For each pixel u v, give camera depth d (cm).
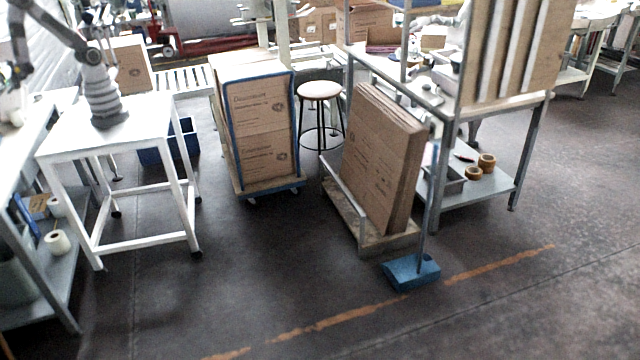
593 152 312.1
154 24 544.9
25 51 163.3
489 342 183.5
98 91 191.7
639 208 254.3
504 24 175.2
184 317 203.5
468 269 220.6
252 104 234.5
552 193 272.0
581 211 255.1
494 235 241.5
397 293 209.8
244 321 200.0
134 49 279.1
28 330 200.1
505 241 236.8
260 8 302.8
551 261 221.8
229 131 251.3
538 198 268.4
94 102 194.1
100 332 197.9
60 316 185.9
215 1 593.3
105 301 214.0
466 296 205.7
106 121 198.1
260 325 197.7
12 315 183.8
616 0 369.6
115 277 228.2
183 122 350.7
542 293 204.3
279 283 219.3
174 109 239.3
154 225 265.0
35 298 189.9
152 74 315.2
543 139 332.2
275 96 236.6
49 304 180.3
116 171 310.9
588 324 187.6
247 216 268.2
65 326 190.1
